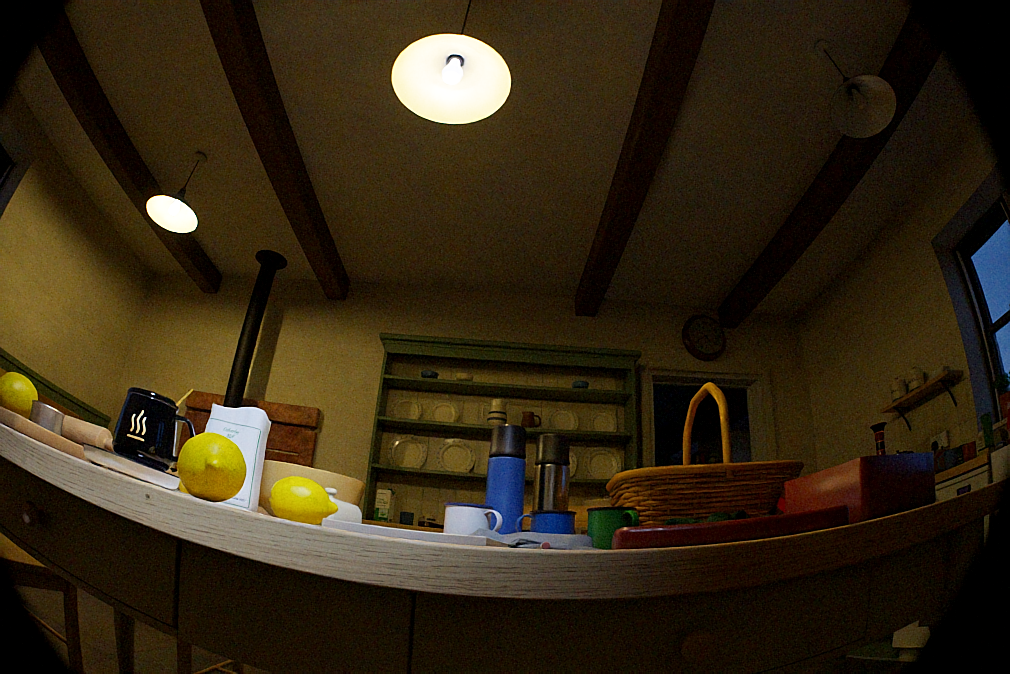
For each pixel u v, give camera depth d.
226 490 0.403
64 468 0.340
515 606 0.376
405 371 3.311
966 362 1.591
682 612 0.369
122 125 2.063
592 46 1.752
